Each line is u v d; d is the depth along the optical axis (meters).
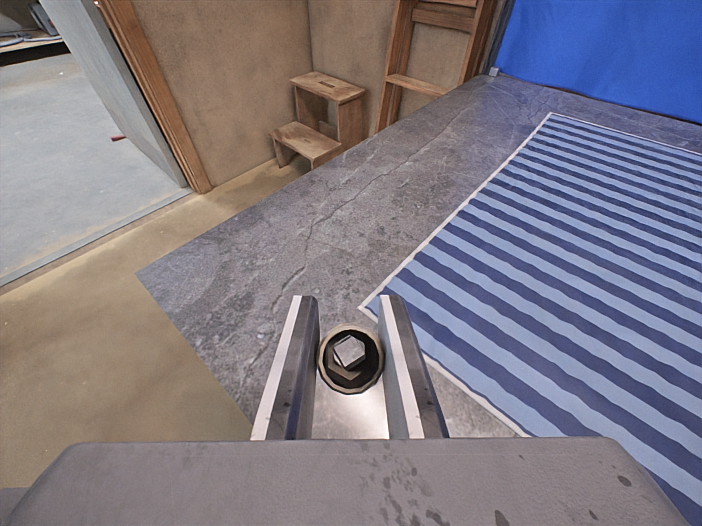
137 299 1.210
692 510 0.198
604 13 0.577
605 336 0.280
